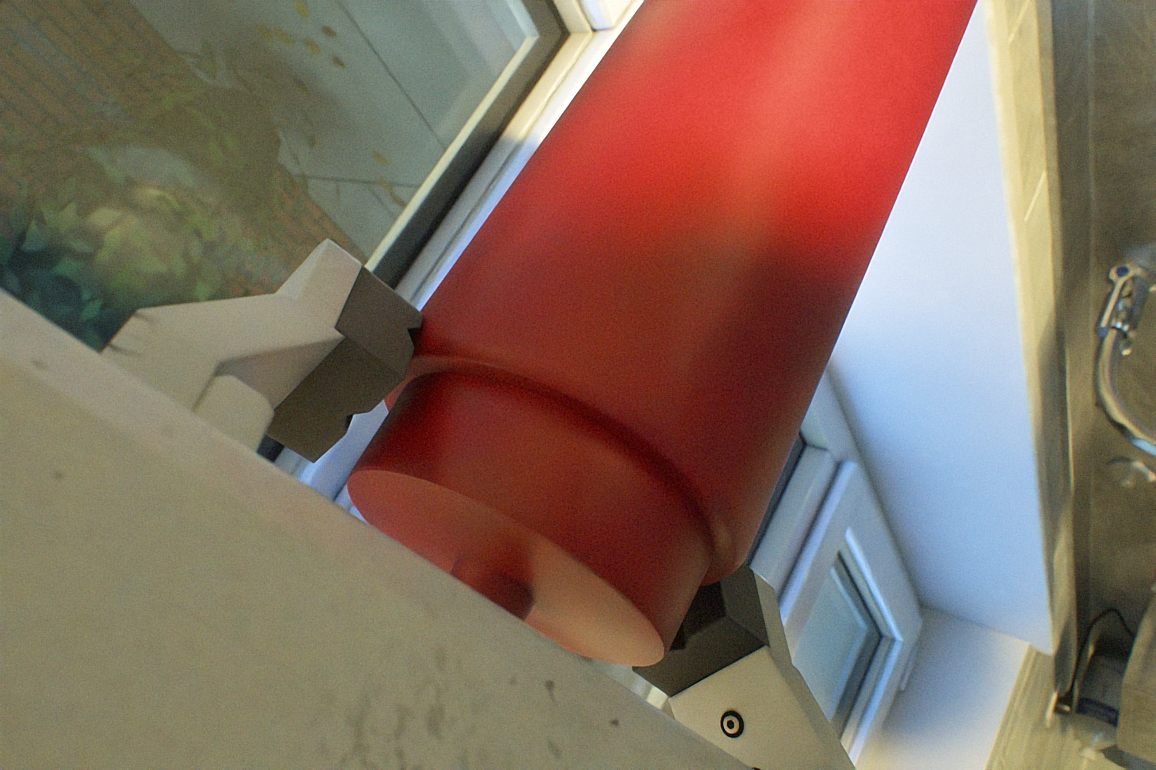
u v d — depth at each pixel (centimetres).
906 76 13.1
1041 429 90.5
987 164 61.8
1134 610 175.6
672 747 7.6
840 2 12.6
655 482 9.7
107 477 5.1
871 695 137.0
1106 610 181.4
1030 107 73.6
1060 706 178.2
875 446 108.0
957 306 77.0
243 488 5.8
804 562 101.2
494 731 6.1
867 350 90.3
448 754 5.7
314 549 5.9
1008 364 80.5
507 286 10.2
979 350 80.9
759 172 11.0
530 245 10.5
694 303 10.0
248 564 5.4
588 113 12.1
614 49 13.4
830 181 11.6
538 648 7.1
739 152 11.1
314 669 5.3
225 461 5.8
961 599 138.4
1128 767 233.0
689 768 7.5
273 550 5.6
